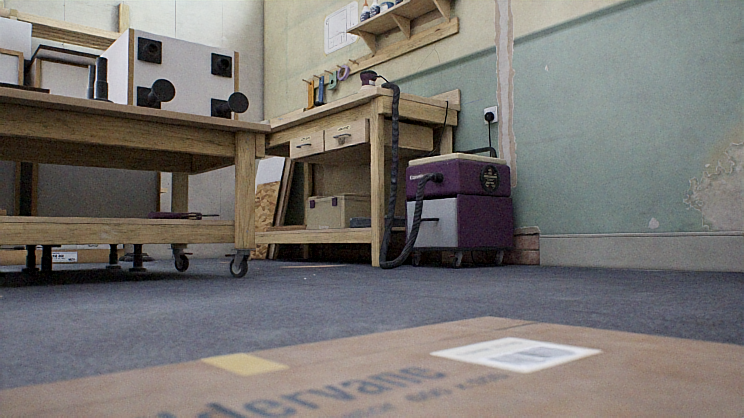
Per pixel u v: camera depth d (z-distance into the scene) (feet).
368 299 3.970
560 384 1.492
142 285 5.495
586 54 8.536
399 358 1.842
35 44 12.853
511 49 9.625
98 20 13.737
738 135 6.920
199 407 1.311
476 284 5.262
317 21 14.388
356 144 9.781
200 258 15.056
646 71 7.822
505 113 9.681
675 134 7.496
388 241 8.917
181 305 3.687
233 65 6.956
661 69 7.664
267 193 14.711
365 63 12.670
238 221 6.483
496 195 8.883
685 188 7.377
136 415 1.254
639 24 7.919
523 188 9.346
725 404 1.299
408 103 9.645
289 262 11.564
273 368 1.707
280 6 15.905
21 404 1.348
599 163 8.318
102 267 9.856
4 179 7.125
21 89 5.124
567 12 8.811
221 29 15.782
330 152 10.521
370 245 12.465
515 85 9.537
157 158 7.873
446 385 1.492
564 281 5.551
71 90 7.667
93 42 13.022
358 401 1.349
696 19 7.337
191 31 15.223
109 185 7.912
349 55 13.265
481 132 10.081
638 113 7.891
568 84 8.757
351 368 1.702
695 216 7.272
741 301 3.642
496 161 8.969
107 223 5.695
